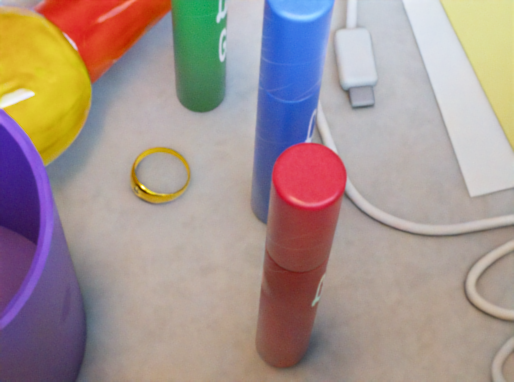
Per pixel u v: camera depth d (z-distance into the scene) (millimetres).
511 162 457
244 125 462
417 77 469
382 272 444
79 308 411
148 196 447
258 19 477
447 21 476
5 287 437
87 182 454
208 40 417
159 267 444
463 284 443
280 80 354
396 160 458
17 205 414
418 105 466
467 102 465
